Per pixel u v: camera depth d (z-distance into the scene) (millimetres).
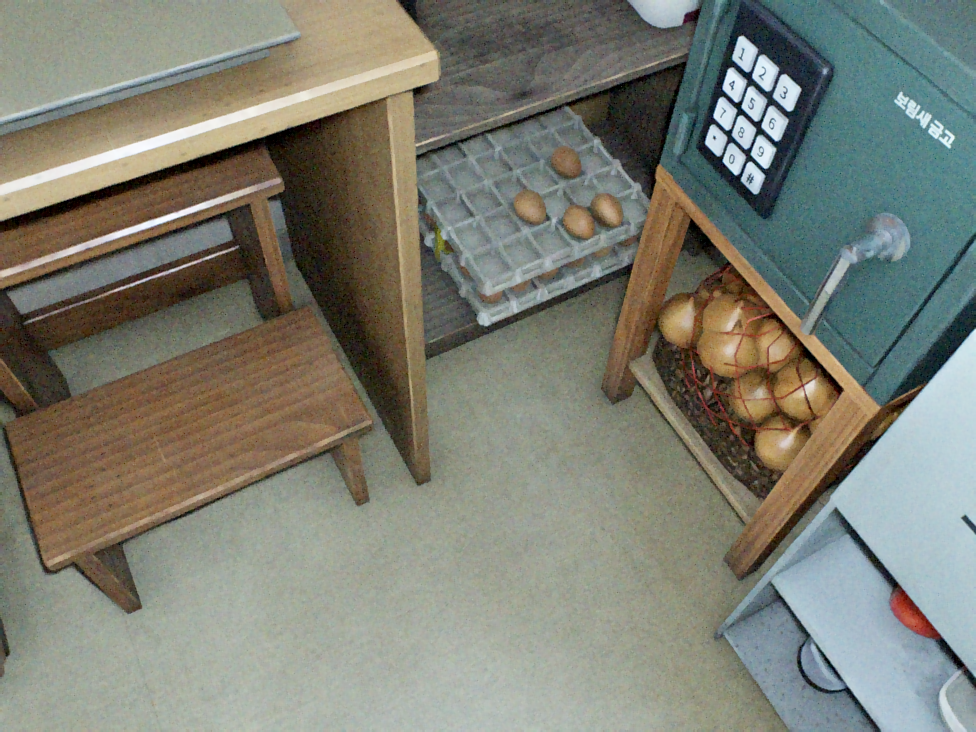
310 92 578
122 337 1339
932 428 600
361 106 722
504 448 1258
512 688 1073
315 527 1180
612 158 1345
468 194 1305
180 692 1055
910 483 643
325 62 593
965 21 597
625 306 1140
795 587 909
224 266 1244
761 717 1066
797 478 939
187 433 999
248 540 1166
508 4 1102
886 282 710
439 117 980
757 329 1048
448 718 1051
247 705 1050
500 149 1346
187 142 556
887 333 732
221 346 1067
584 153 1370
